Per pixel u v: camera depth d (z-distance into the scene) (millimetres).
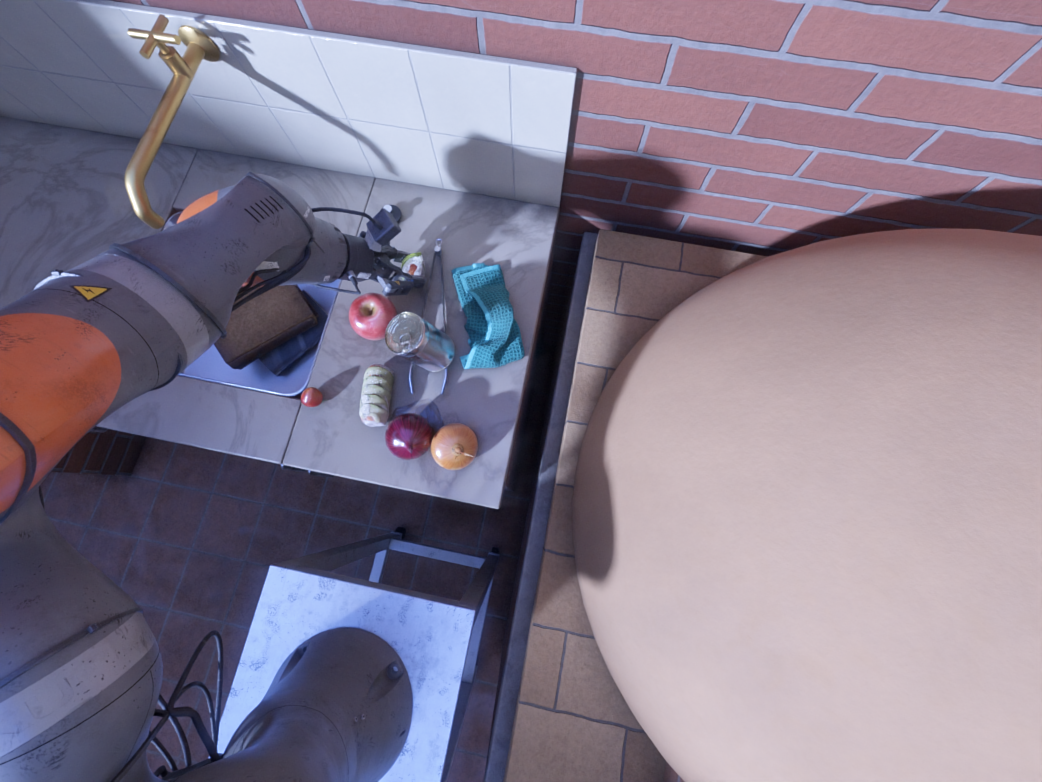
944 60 532
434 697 732
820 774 402
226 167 949
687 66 599
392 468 782
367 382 780
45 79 847
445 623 761
